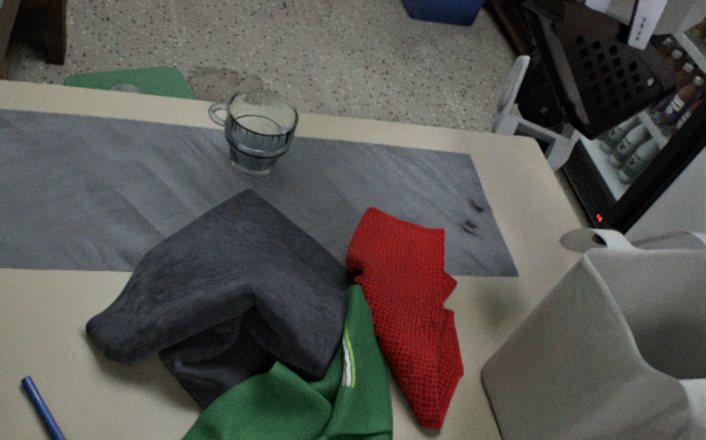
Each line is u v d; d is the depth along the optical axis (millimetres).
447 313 733
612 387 515
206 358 594
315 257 740
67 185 709
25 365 566
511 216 903
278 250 725
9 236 646
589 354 542
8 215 662
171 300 598
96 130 776
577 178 2483
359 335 645
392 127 959
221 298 576
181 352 581
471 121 2655
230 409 570
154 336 575
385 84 2648
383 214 812
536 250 871
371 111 2496
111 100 819
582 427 566
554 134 1292
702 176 1898
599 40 640
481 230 863
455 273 796
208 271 620
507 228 883
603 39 641
